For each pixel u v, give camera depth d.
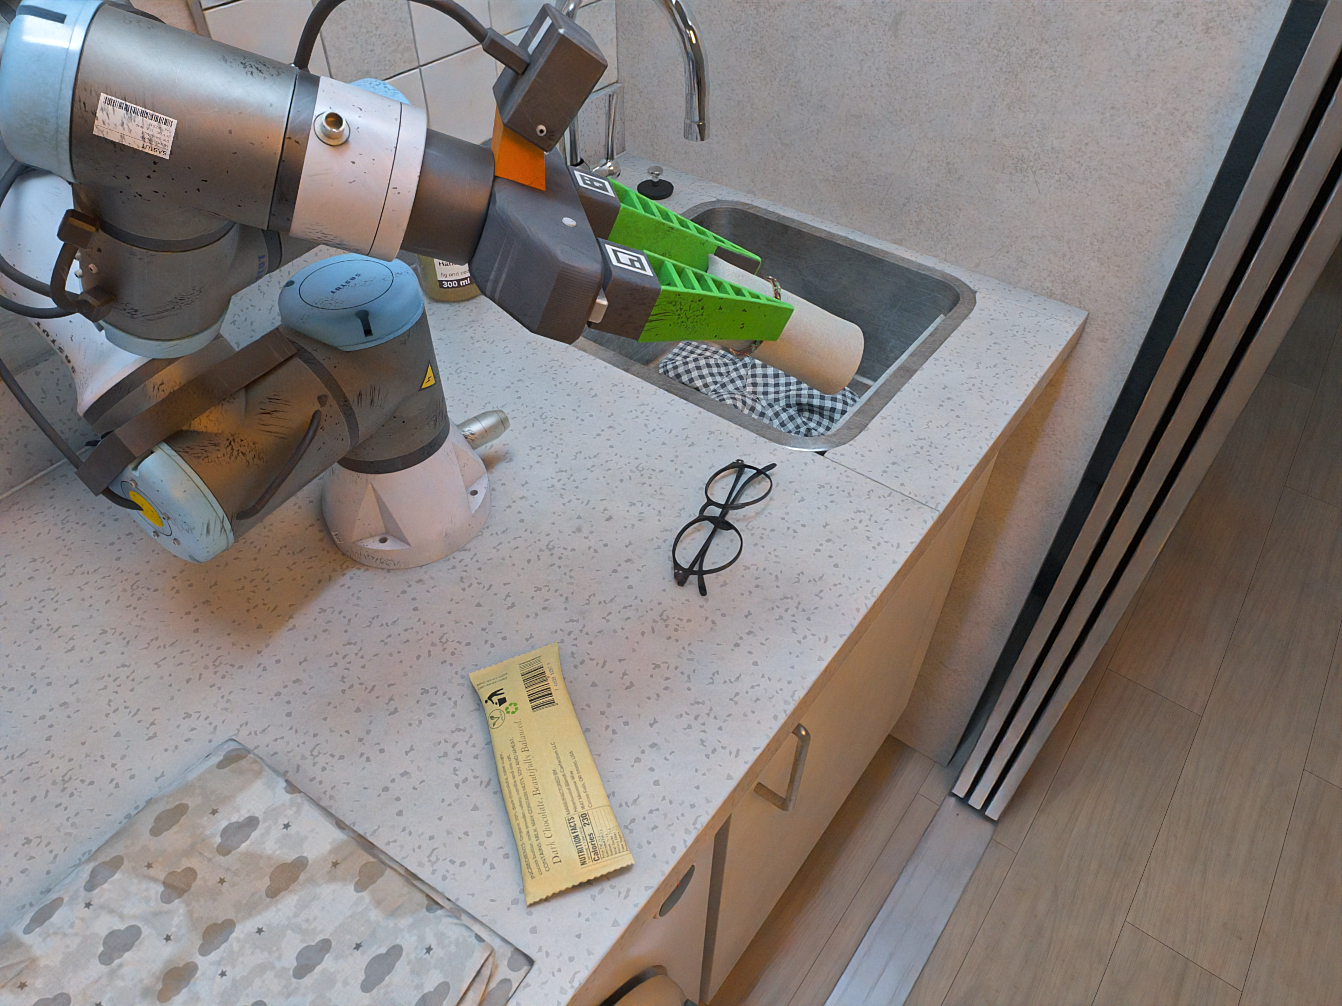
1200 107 0.742
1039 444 1.039
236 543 0.678
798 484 0.725
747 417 0.784
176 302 0.376
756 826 0.871
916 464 0.742
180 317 0.387
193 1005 0.442
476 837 0.514
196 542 0.482
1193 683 1.645
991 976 1.286
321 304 0.543
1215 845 1.423
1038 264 0.914
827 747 1.009
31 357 0.700
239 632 0.618
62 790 0.532
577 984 0.458
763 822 0.893
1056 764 1.530
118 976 0.448
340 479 0.629
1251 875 1.386
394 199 0.333
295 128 0.314
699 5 0.983
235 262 0.390
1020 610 1.209
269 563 0.663
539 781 0.520
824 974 1.290
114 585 0.647
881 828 1.450
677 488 0.721
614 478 0.730
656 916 0.608
